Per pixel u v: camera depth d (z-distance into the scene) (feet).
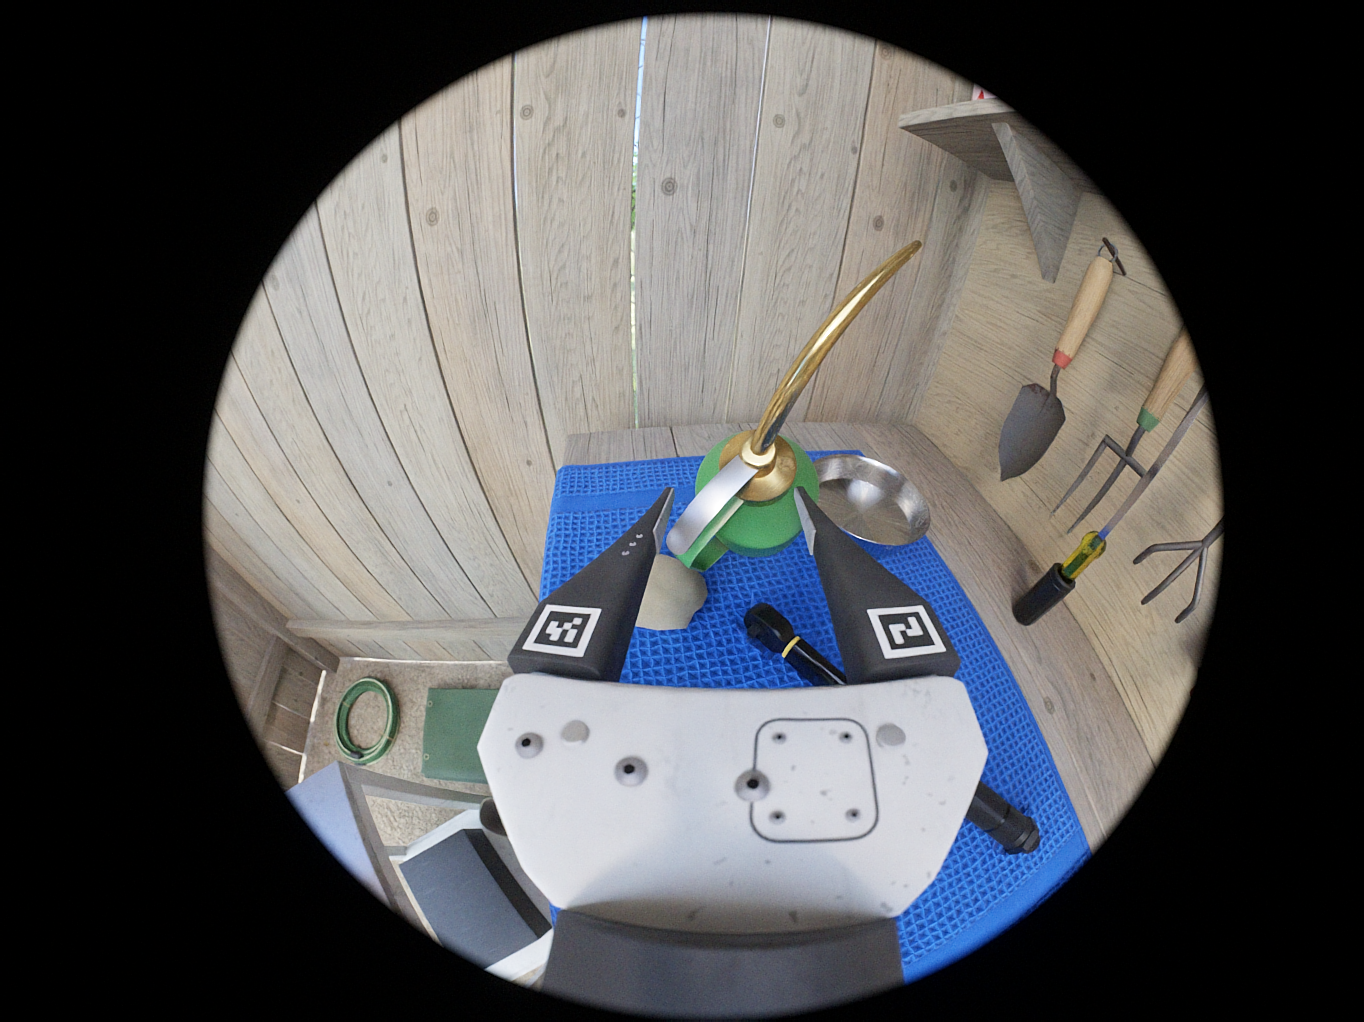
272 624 1.884
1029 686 0.811
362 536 1.791
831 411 1.984
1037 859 0.410
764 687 0.837
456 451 1.620
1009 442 1.165
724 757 0.177
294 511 1.443
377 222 0.715
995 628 0.981
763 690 0.248
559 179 0.884
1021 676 0.841
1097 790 0.498
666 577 0.951
